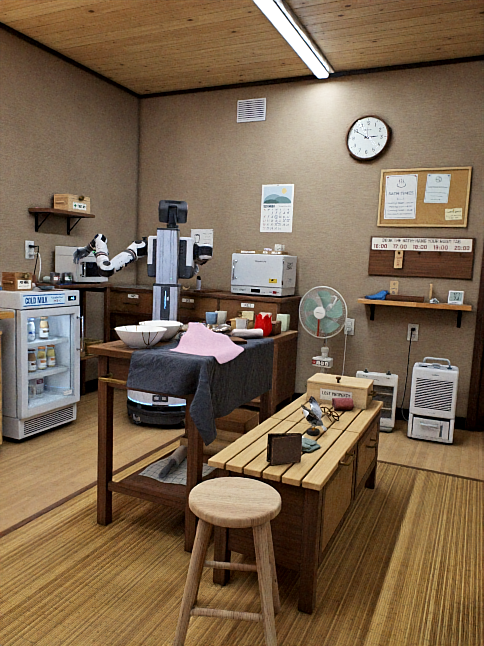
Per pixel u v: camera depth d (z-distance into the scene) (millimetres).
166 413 3250
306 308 3610
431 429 3250
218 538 1716
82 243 3932
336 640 1496
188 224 4314
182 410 3291
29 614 1550
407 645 1488
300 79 3796
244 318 2521
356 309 3789
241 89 4007
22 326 2833
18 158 3331
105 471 2049
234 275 3756
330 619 1584
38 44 3382
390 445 3172
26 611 1564
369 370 3791
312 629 1539
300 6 2773
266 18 2882
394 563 1901
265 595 1345
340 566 1868
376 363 3764
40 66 3425
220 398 1920
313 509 1563
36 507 2207
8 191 3284
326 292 3560
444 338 3553
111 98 4082
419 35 3056
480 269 3420
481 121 3337
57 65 3555
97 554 1878
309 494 1564
